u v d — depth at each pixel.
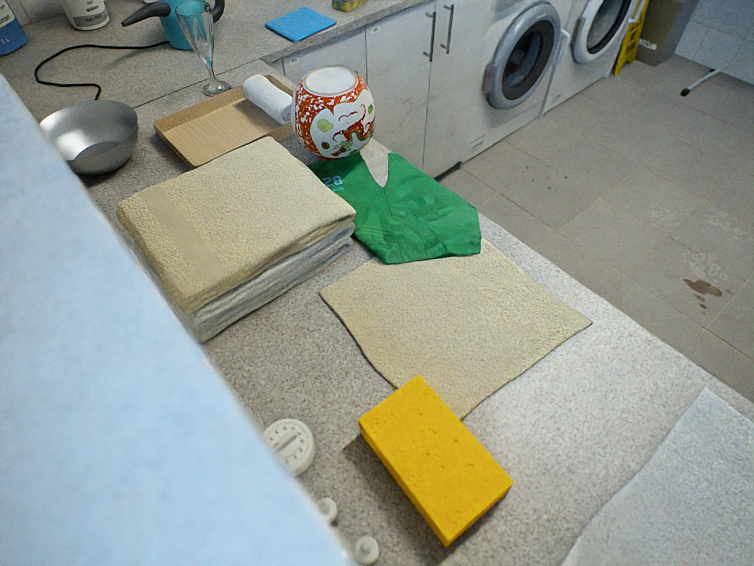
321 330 0.742
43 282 0.320
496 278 0.791
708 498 0.582
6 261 0.331
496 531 0.568
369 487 0.600
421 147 1.998
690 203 2.193
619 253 2.015
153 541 0.224
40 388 0.273
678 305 1.850
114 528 0.228
